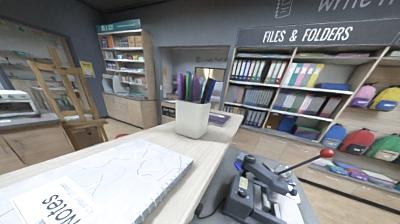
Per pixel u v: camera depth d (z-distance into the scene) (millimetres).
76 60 2908
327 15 1525
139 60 2813
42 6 2286
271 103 2000
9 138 993
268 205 489
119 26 2676
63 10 2517
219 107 2674
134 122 3421
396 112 1560
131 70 3129
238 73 2017
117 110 3574
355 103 1588
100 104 3661
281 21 1727
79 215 100
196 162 211
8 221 91
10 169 1045
